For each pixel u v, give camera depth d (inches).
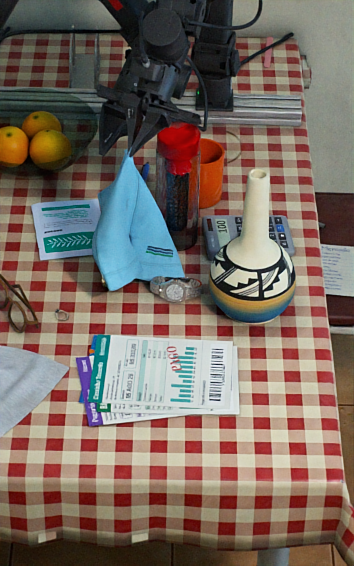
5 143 103.31
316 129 126.45
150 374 89.48
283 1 118.63
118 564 116.87
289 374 89.94
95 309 94.07
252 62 116.61
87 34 119.50
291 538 85.94
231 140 108.45
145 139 92.63
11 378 88.87
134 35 101.77
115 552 117.78
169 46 90.10
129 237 95.26
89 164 105.85
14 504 84.28
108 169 105.43
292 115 109.41
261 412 87.44
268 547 86.12
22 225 100.40
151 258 95.36
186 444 85.37
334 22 119.83
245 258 91.08
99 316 93.57
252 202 88.96
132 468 83.87
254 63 116.50
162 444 85.33
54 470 83.62
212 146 101.99
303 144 108.26
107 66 115.74
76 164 105.82
